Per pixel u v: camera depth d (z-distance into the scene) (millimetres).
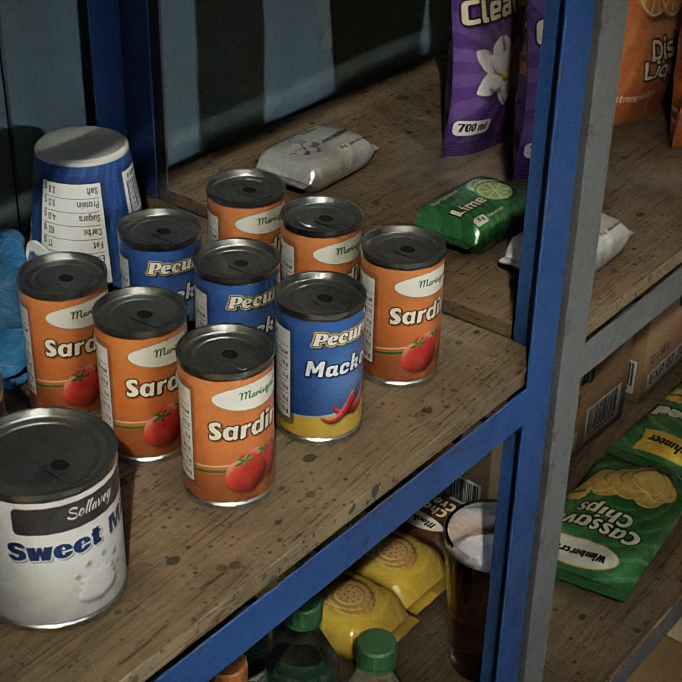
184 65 1141
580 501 1414
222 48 1171
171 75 1133
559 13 800
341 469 791
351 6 1292
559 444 963
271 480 769
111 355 758
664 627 1329
